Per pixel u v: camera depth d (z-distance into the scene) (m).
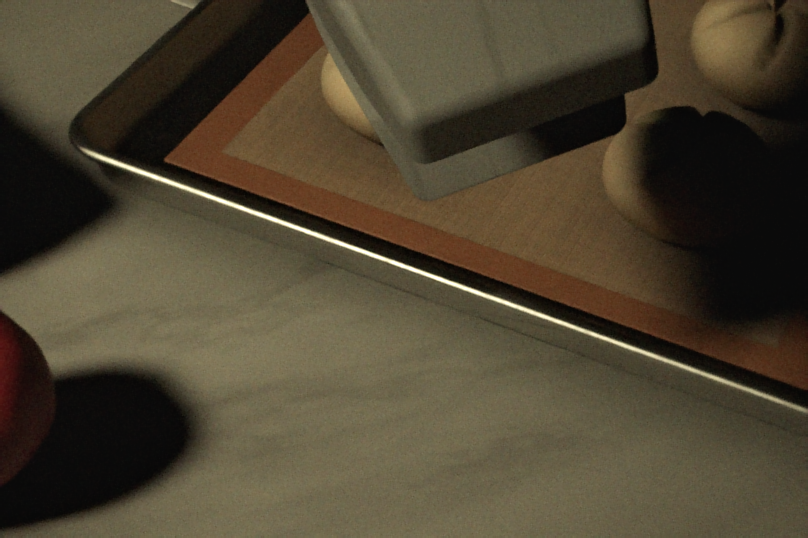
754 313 0.722
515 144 0.570
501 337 0.702
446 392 0.675
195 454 0.637
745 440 0.676
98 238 0.717
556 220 0.751
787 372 0.699
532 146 0.570
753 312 0.722
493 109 0.477
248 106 0.785
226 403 0.657
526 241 0.738
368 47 0.477
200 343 0.679
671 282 0.730
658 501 0.647
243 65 0.812
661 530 0.637
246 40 0.827
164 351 0.673
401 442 0.653
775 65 0.798
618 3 0.475
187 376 0.665
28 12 0.828
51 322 0.678
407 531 0.622
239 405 0.657
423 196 0.571
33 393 0.575
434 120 0.474
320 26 0.566
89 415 0.645
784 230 0.765
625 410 0.680
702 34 0.816
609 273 0.730
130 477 0.625
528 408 0.674
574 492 0.645
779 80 0.799
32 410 0.575
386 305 0.708
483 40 0.475
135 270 0.705
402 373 0.680
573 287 0.721
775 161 0.802
